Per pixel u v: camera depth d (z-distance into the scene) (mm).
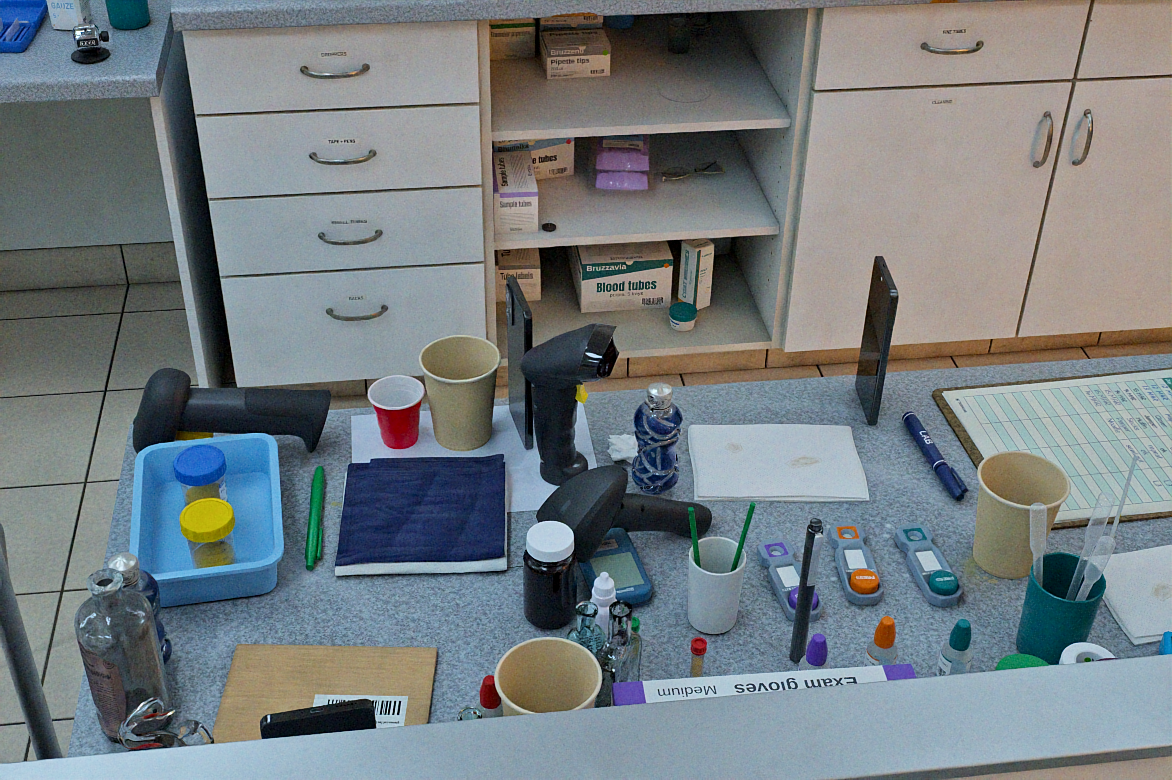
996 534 1291
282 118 2548
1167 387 1555
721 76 2889
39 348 3164
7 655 1431
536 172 3003
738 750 873
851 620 1272
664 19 3121
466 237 2737
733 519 1377
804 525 1372
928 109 2711
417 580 1303
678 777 856
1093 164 2831
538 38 2983
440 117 2588
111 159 3168
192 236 2786
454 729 882
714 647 1243
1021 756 873
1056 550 1350
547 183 3003
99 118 3110
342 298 2778
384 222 2695
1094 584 1212
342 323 2810
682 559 1331
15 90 2428
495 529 1343
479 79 2578
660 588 1300
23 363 3118
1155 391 1549
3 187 3172
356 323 2815
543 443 1390
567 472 1401
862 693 911
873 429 1494
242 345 2809
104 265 3339
